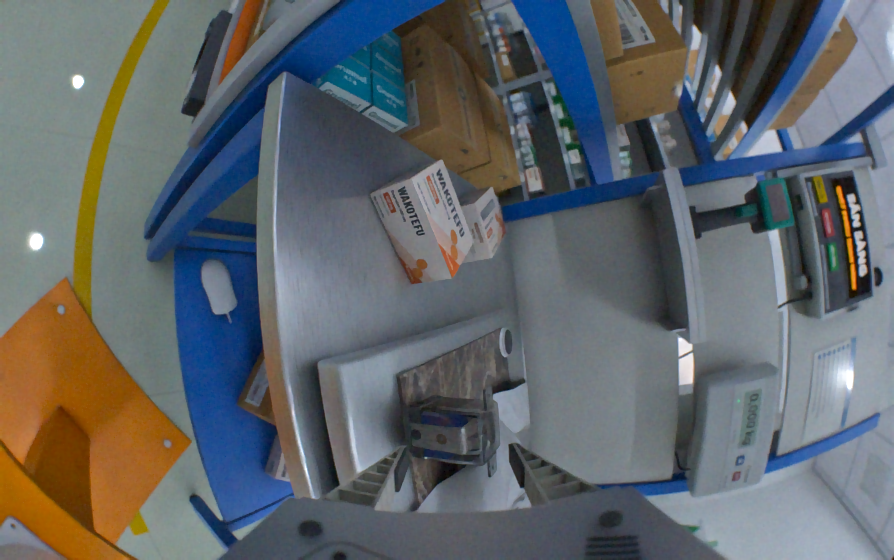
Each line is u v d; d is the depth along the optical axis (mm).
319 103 218
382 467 118
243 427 516
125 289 461
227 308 531
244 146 228
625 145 1671
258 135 215
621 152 1691
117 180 452
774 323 345
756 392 297
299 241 188
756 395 296
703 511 1313
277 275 170
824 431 221
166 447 447
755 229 330
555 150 2317
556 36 241
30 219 241
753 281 377
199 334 484
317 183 209
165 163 571
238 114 243
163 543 323
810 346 287
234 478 456
